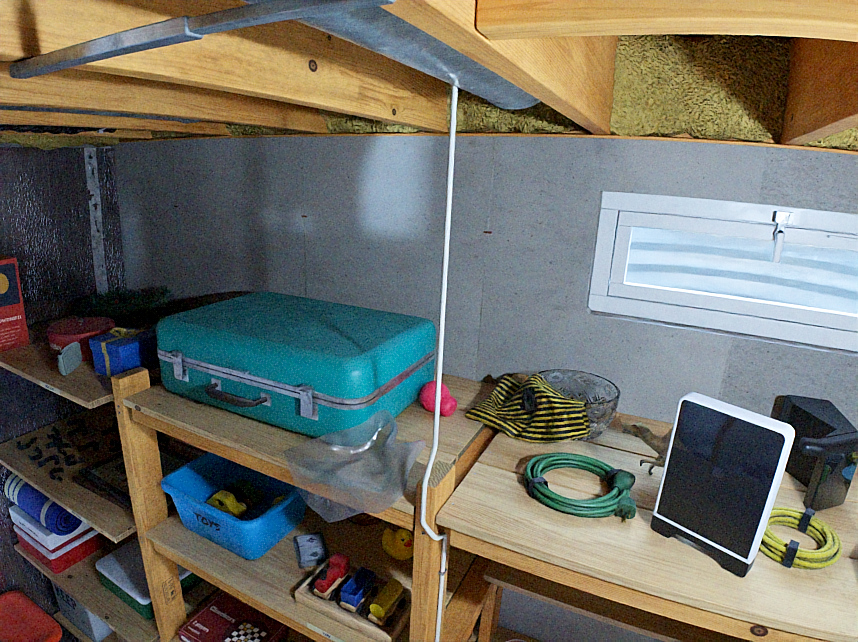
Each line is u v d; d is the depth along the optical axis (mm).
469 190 1336
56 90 825
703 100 1063
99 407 2065
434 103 1235
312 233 1605
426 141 1360
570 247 1250
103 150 1933
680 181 1103
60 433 1837
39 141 1674
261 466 1060
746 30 322
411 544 1320
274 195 1641
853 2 269
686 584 713
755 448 687
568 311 1288
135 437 1302
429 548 893
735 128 1056
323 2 292
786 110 992
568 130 1250
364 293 1566
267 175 1636
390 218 1464
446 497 913
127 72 559
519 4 367
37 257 1773
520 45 495
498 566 1306
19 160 1654
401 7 333
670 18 325
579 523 855
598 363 1283
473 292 1397
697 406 750
